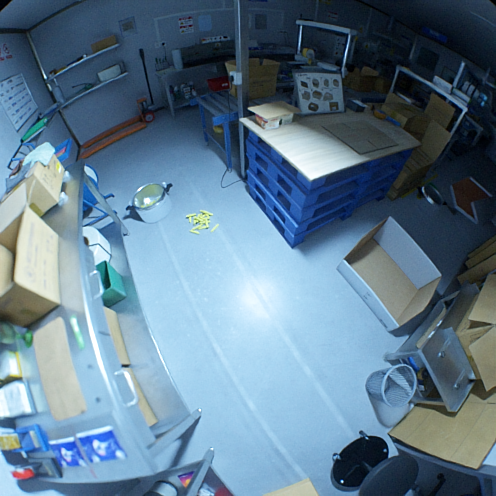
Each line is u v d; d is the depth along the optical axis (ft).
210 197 5.831
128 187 6.189
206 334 4.175
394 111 4.120
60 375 1.399
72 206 2.429
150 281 4.695
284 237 5.126
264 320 4.311
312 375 3.770
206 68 7.630
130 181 6.326
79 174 2.789
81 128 7.265
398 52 10.162
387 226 4.557
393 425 3.059
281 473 2.779
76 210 2.383
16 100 2.318
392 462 1.704
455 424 1.757
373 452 2.641
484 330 1.866
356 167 3.838
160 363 3.291
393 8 4.312
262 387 3.690
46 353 1.481
